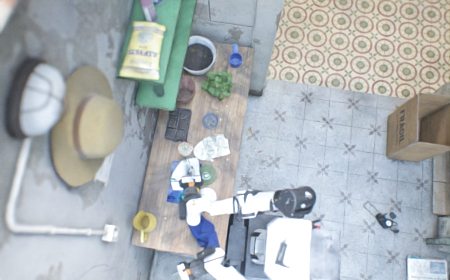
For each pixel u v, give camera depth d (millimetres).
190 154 2160
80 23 1099
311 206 1640
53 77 864
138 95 1744
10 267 929
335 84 3199
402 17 3361
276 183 2991
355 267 2842
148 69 1419
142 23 1452
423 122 3060
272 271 1518
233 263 2636
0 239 870
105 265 1676
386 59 3260
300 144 3070
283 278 1503
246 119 3117
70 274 1304
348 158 3045
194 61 2227
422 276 2788
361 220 2927
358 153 3056
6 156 846
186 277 1778
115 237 1628
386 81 3210
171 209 2084
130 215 1967
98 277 1606
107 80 1277
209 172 2136
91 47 1197
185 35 1821
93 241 1480
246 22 2162
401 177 3012
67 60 1056
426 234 2906
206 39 2222
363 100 3167
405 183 3000
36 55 902
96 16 1199
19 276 977
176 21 1503
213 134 2190
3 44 779
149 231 1981
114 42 1383
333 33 3316
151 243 2039
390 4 3391
